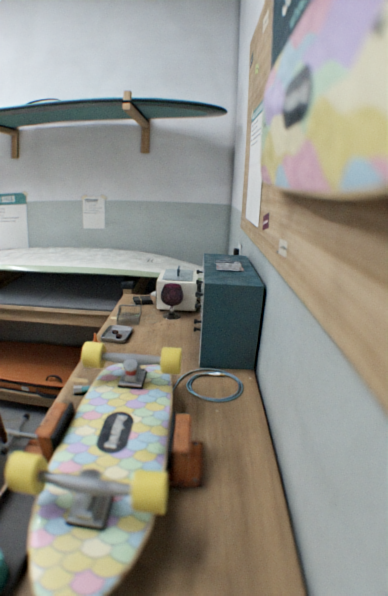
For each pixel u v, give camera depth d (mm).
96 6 1676
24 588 368
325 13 258
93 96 1879
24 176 2056
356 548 292
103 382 774
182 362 1028
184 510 528
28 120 1706
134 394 732
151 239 2175
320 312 471
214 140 1955
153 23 1711
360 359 337
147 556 435
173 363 737
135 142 1975
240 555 440
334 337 414
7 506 485
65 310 1691
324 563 357
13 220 2155
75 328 2408
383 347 291
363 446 325
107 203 2106
